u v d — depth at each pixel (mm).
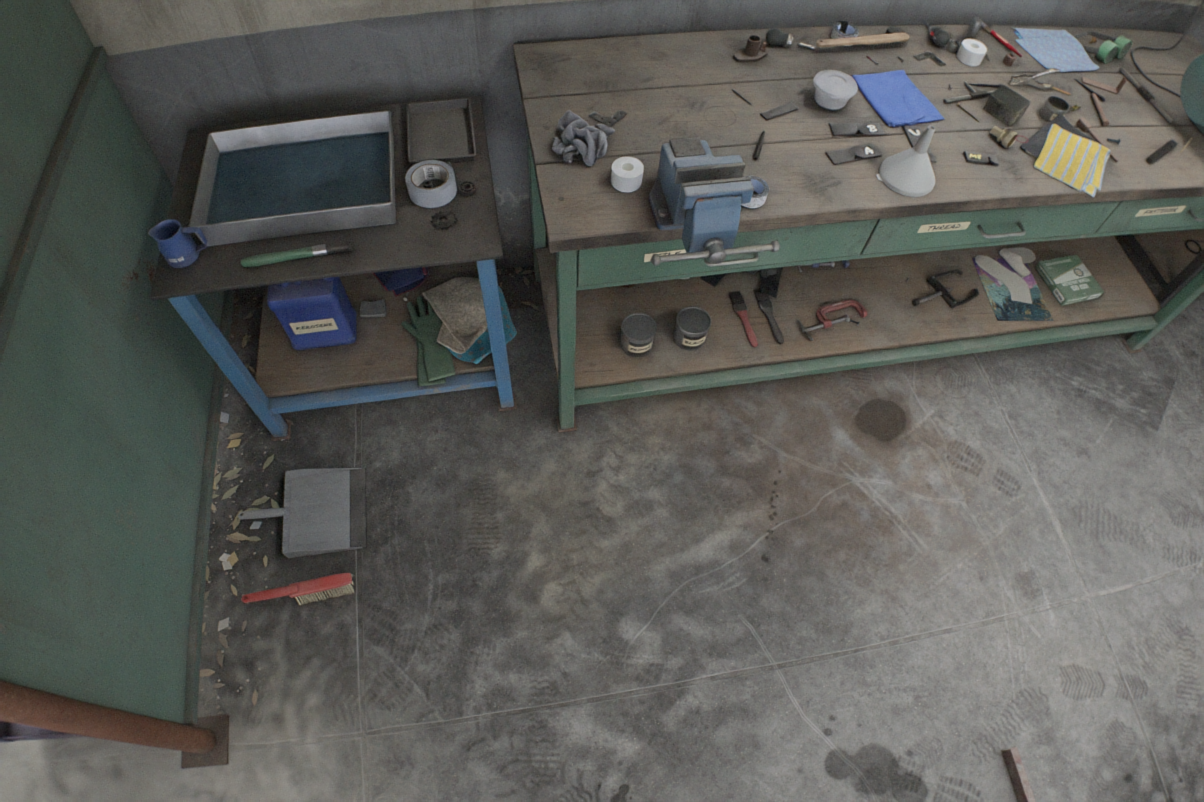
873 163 1492
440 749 1653
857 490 2026
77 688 1181
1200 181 1522
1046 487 2039
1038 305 2169
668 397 2173
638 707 1714
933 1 1757
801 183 1452
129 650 1378
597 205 1405
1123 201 1560
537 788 1615
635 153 1488
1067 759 1644
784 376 2054
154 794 1566
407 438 2081
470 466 2039
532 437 2092
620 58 1661
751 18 1741
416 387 1987
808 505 1999
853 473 2053
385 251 1514
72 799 1543
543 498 1993
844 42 1674
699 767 1645
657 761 1651
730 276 2197
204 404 1940
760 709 1716
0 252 1130
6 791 1535
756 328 2095
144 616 1461
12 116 1180
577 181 1439
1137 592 1870
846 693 1736
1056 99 1595
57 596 1174
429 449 2064
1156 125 1627
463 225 1558
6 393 1113
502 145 1971
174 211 1569
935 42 1728
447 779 1619
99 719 1192
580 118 1491
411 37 1643
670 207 1368
